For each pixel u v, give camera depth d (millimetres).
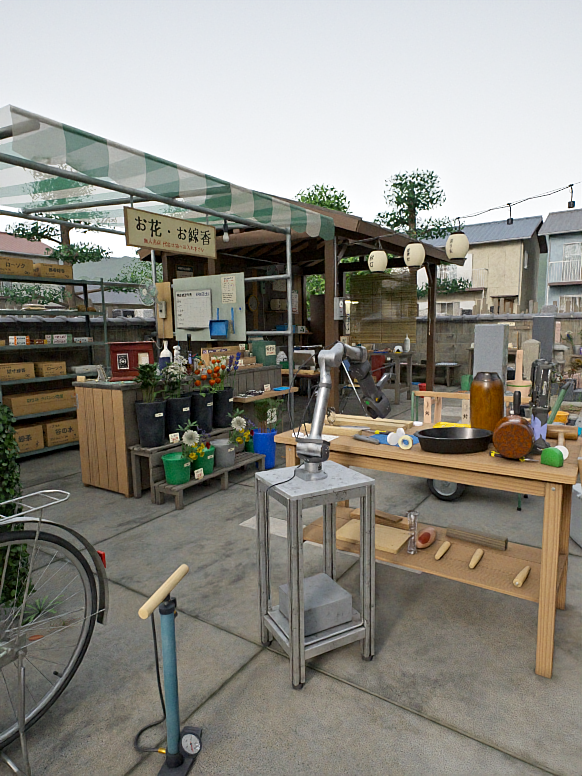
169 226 3792
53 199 4229
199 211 4040
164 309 6038
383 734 1529
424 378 10080
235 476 4163
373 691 1706
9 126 2423
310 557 2689
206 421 3989
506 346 4289
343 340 8146
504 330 4170
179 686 1747
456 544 2239
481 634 2005
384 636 2002
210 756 1463
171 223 3806
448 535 2316
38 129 2333
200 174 3234
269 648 1944
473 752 1461
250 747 1491
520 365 4795
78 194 3933
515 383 4851
